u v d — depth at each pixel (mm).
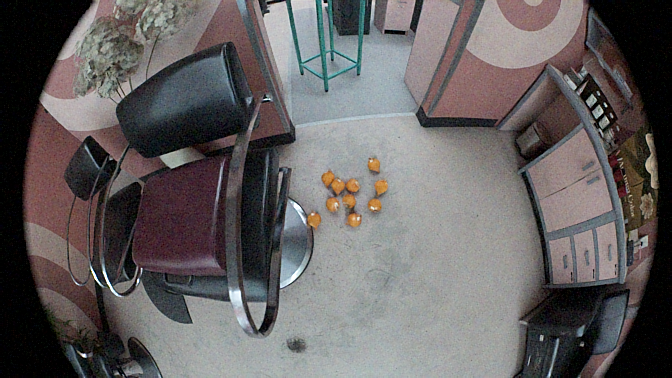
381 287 954
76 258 547
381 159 1183
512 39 485
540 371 387
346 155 1194
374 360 818
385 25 1589
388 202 1098
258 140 1143
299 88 1401
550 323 498
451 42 669
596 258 384
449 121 1223
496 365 709
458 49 647
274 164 591
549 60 499
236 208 277
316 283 966
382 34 1728
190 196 390
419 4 1387
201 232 350
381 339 860
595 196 429
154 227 357
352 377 782
